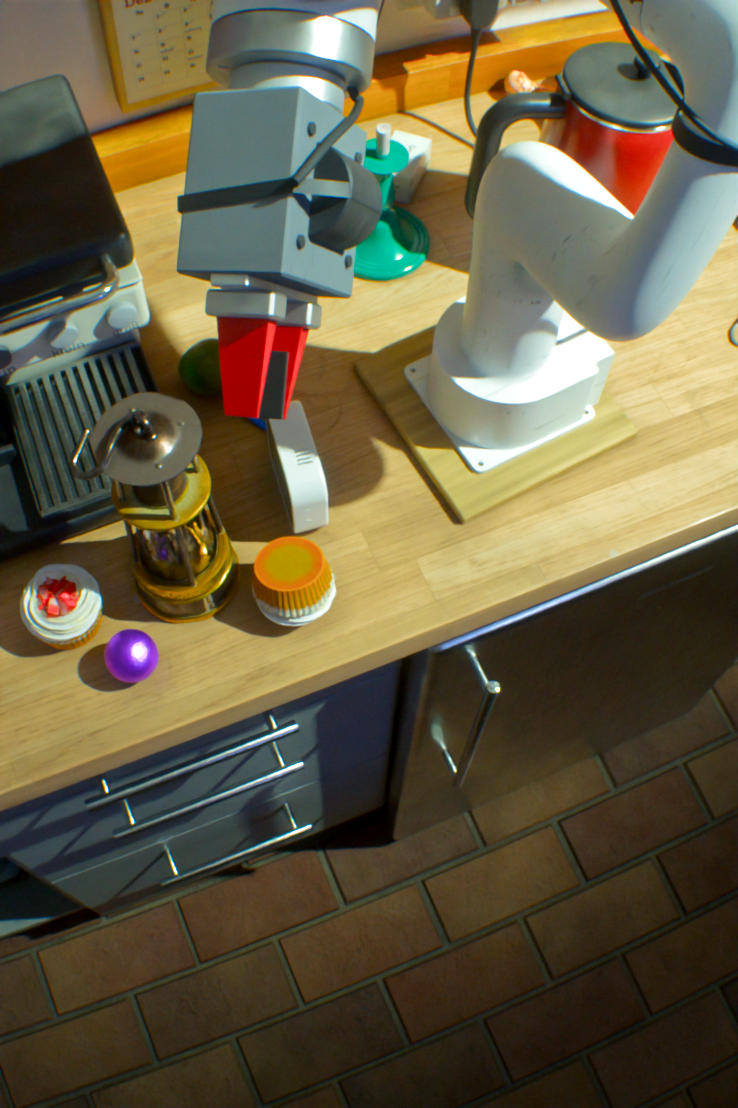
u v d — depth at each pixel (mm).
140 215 1064
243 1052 1537
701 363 986
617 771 1740
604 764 1749
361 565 887
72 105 738
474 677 1029
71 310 661
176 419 698
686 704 1649
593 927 1625
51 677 840
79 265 680
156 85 993
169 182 1085
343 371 975
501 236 724
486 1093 1513
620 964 1599
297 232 441
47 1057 1523
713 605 1177
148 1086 1509
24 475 888
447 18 992
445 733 1171
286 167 430
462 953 1608
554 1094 1510
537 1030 1554
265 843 1296
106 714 827
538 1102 1505
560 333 889
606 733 1570
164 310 1006
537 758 1513
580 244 672
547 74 1166
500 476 913
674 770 1740
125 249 686
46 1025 1551
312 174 445
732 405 965
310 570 823
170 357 981
